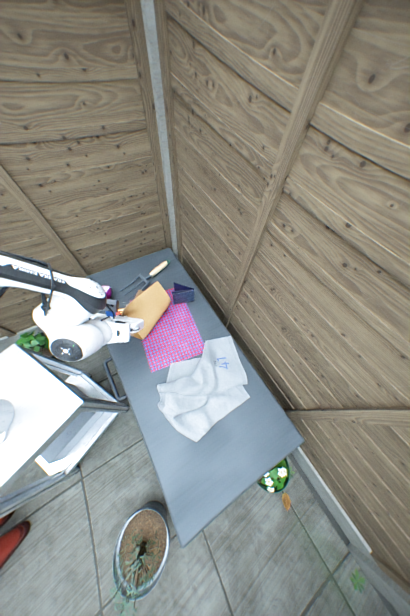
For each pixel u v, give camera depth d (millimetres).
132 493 1059
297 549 1009
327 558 1007
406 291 365
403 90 292
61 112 671
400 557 773
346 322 486
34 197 789
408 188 313
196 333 879
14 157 697
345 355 533
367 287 413
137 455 1130
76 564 960
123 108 726
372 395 521
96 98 683
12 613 917
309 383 731
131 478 1085
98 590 934
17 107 634
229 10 448
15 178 732
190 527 600
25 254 931
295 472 1134
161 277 1015
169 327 885
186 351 838
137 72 686
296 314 623
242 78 465
